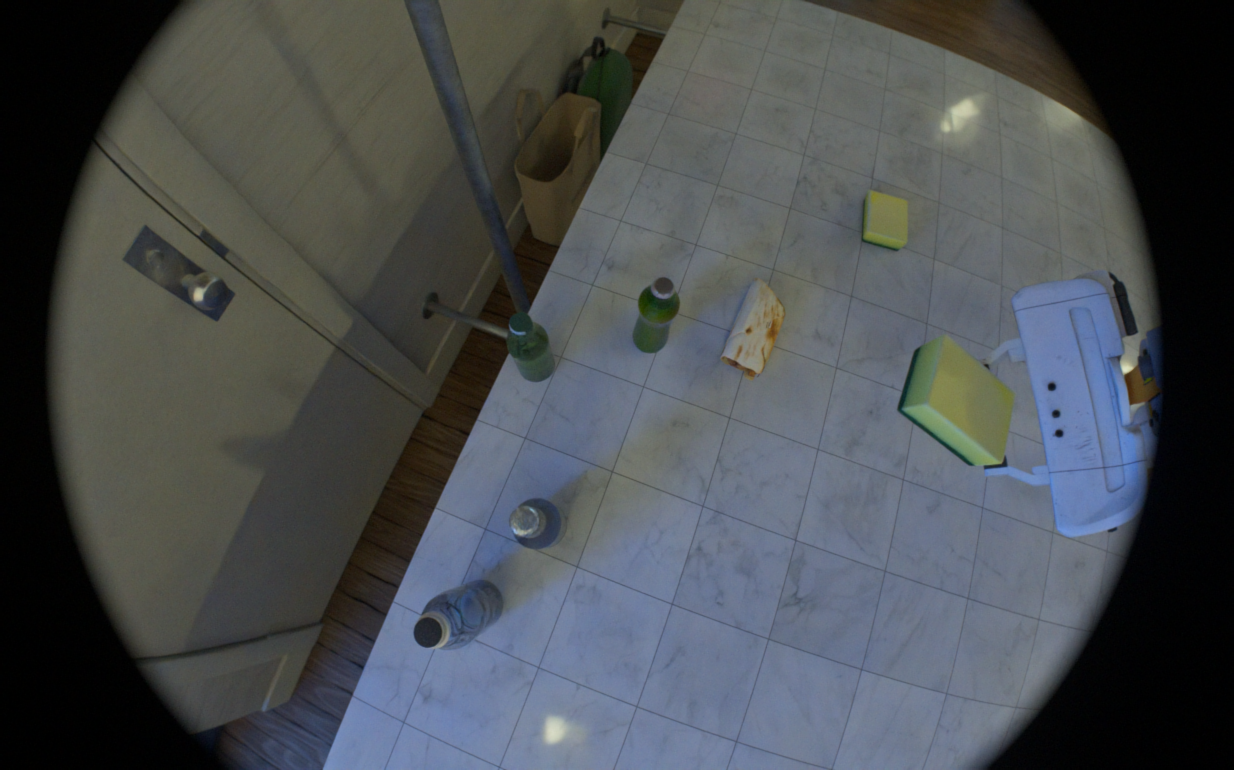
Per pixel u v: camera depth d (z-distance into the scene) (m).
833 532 0.624
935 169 0.838
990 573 0.601
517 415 0.677
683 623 0.587
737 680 0.563
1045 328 0.340
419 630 0.403
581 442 0.664
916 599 0.592
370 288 1.063
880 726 0.539
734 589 0.600
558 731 0.543
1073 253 0.782
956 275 0.760
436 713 0.548
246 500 0.887
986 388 0.356
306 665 1.278
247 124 0.629
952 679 0.555
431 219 1.197
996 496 0.637
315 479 1.095
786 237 0.780
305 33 0.653
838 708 0.549
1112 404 0.296
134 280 0.544
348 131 0.825
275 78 0.640
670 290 0.563
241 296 0.730
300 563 1.136
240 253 0.687
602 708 0.553
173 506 0.713
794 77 0.912
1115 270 0.773
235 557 0.898
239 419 0.810
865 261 0.766
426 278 1.276
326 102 0.750
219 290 0.620
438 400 1.556
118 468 0.592
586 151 1.530
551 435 0.668
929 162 0.843
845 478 0.648
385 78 0.856
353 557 1.388
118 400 0.569
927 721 0.538
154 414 0.635
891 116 0.882
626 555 0.615
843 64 0.931
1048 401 0.328
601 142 1.720
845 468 0.653
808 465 0.654
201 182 0.581
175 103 0.511
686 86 0.898
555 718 0.548
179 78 0.500
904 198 0.812
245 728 1.202
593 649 0.576
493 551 0.615
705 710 0.552
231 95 0.585
